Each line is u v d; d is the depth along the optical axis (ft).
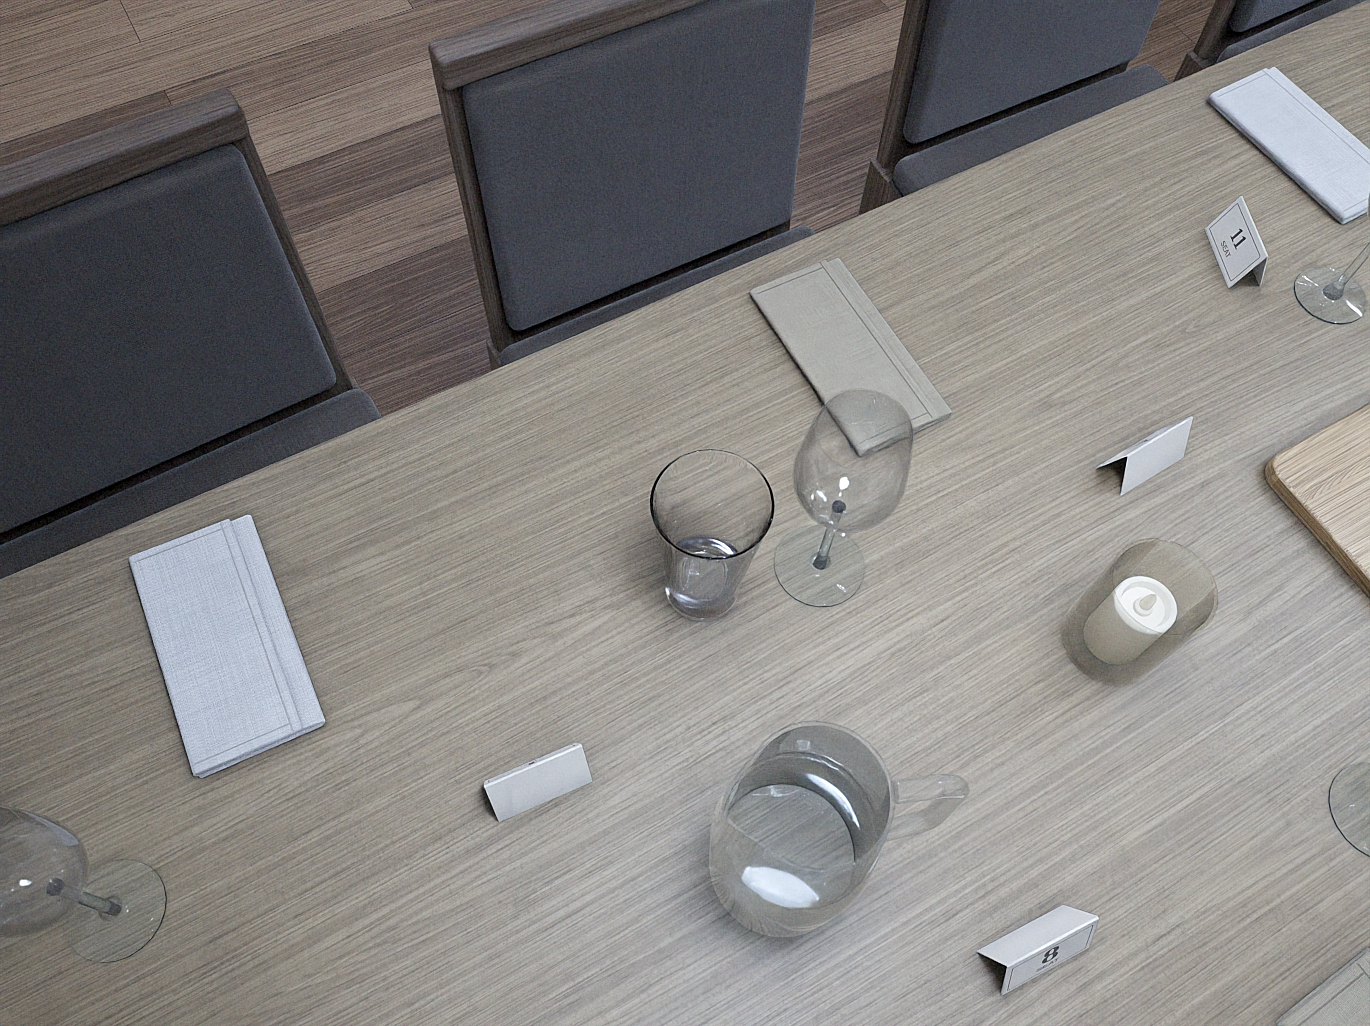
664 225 4.432
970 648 3.028
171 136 3.282
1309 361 3.508
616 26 3.656
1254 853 2.805
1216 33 5.522
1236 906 2.745
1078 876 2.764
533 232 4.107
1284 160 3.850
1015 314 3.550
